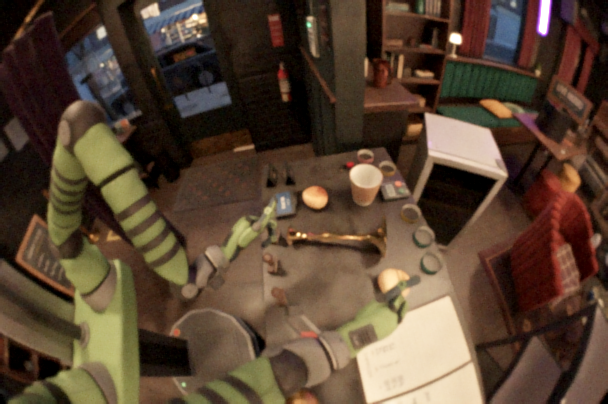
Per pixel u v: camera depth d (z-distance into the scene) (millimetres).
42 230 1051
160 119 1972
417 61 1800
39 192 1190
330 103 893
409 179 1467
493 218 1487
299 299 528
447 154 914
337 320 478
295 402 312
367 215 679
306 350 240
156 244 306
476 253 1327
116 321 366
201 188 2213
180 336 985
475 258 1303
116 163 257
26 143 966
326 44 721
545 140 1054
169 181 2344
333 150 1105
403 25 1518
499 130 1800
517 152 1995
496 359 747
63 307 323
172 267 327
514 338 501
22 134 883
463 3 1250
